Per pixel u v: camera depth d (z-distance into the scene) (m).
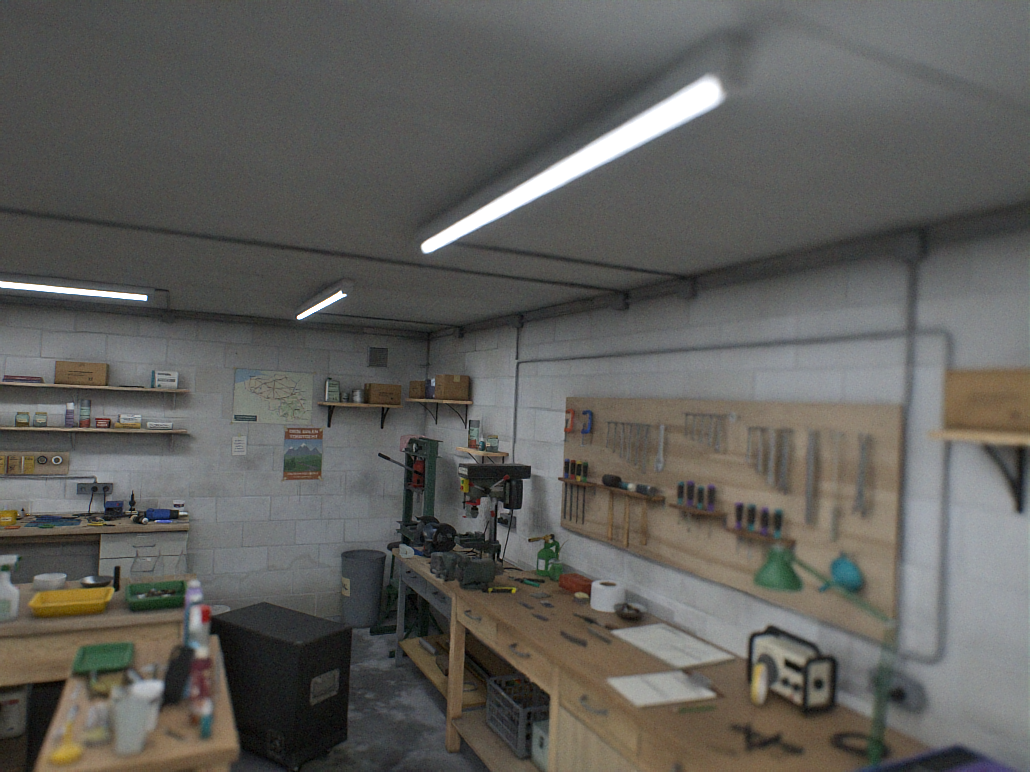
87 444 5.060
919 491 2.092
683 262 2.790
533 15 1.064
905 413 2.144
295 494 5.692
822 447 2.361
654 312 3.295
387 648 5.120
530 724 3.563
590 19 1.068
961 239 1.999
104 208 2.346
